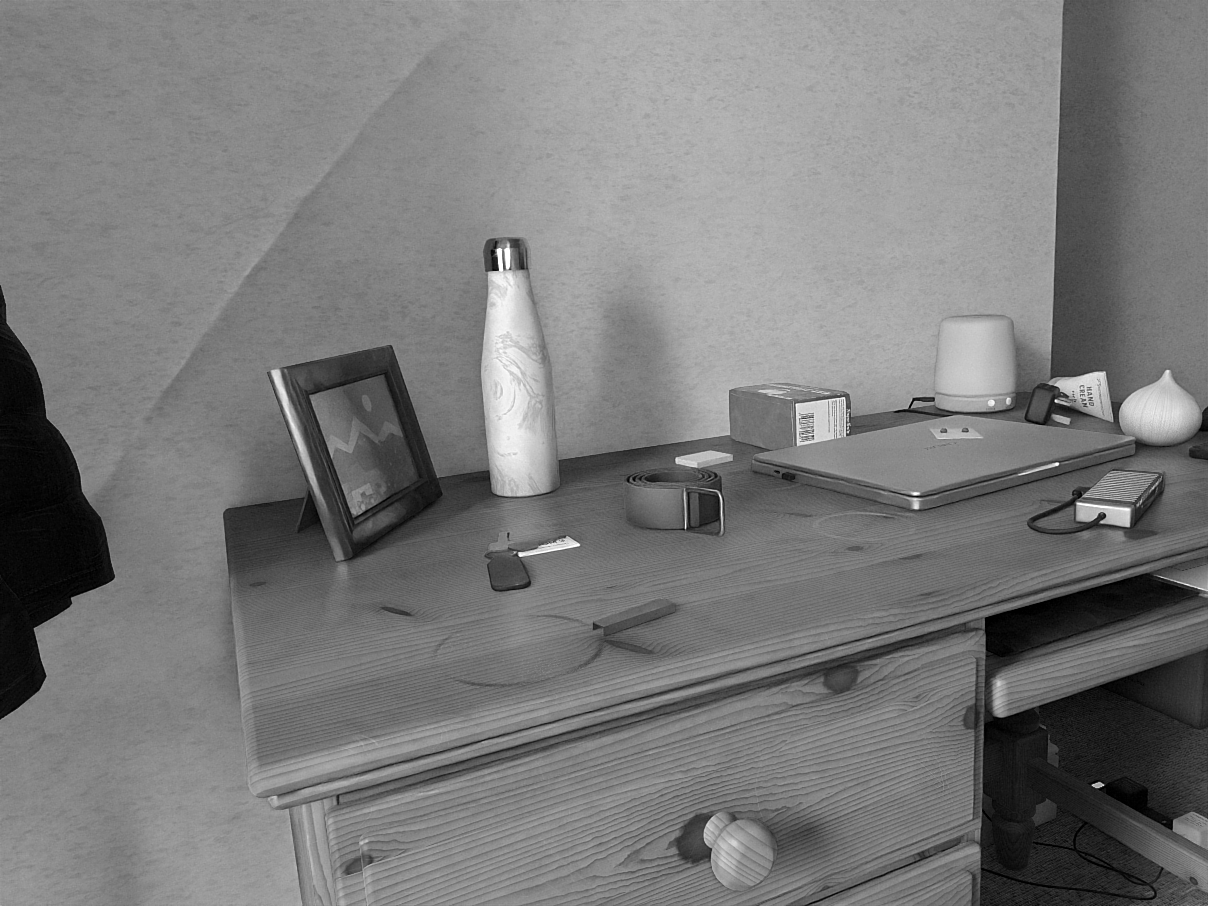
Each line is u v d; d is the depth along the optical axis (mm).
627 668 492
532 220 1031
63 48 826
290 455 962
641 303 1102
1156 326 2039
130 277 876
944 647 603
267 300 929
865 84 1186
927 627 572
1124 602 756
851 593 582
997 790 1398
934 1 1211
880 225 1231
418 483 860
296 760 418
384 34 936
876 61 1188
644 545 711
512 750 497
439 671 503
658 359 1124
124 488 902
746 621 547
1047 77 1312
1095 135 1873
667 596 597
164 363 899
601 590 616
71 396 871
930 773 606
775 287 1177
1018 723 1358
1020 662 658
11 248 833
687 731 527
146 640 931
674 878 532
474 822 473
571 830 498
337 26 917
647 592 607
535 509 841
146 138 864
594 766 503
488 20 977
